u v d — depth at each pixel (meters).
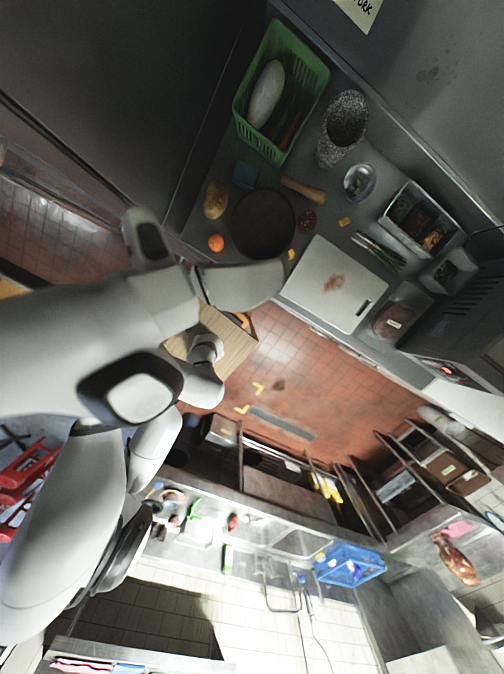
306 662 0.980
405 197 0.532
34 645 0.683
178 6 0.279
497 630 1.102
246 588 1.178
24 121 0.207
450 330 0.588
